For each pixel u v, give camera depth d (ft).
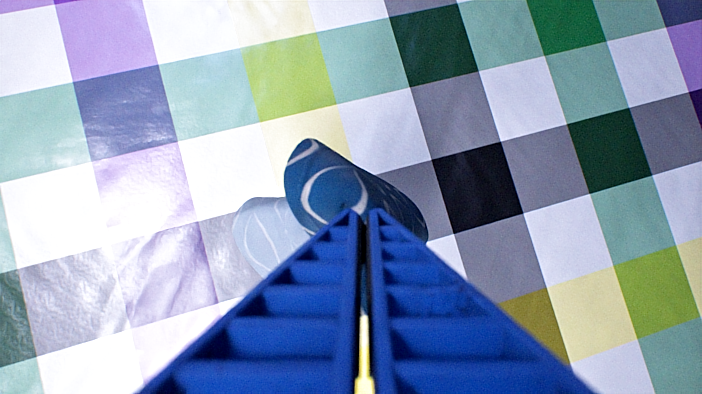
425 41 1.420
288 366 0.227
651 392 1.378
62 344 1.178
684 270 1.443
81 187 1.232
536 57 1.466
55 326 1.181
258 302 0.305
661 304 1.418
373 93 1.376
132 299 1.214
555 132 1.442
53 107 1.247
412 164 1.365
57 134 1.240
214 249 1.258
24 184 1.213
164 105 1.288
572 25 1.498
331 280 0.354
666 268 1.435
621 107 1.485
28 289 1.183
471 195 1.378
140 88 1.285
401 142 1.369
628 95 1.494
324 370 0.224
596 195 1.434
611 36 1.513
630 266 1.420
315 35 1.374
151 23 1.312
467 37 1.441
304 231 0.651
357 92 1.370
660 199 1.463
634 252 1.427
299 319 0.272
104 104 1.267
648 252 1.434
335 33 1.384
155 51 1.304
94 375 1.179
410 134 1.376
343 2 1.400
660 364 1.393
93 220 1.225
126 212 1.239
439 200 1.363
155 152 1.269
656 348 1.398
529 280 1.370
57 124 1.243
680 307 1.425
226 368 0.226
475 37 1.445
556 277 1.382
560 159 1.433
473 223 1.368
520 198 1.398
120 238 1.229
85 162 1.241
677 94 1.519
